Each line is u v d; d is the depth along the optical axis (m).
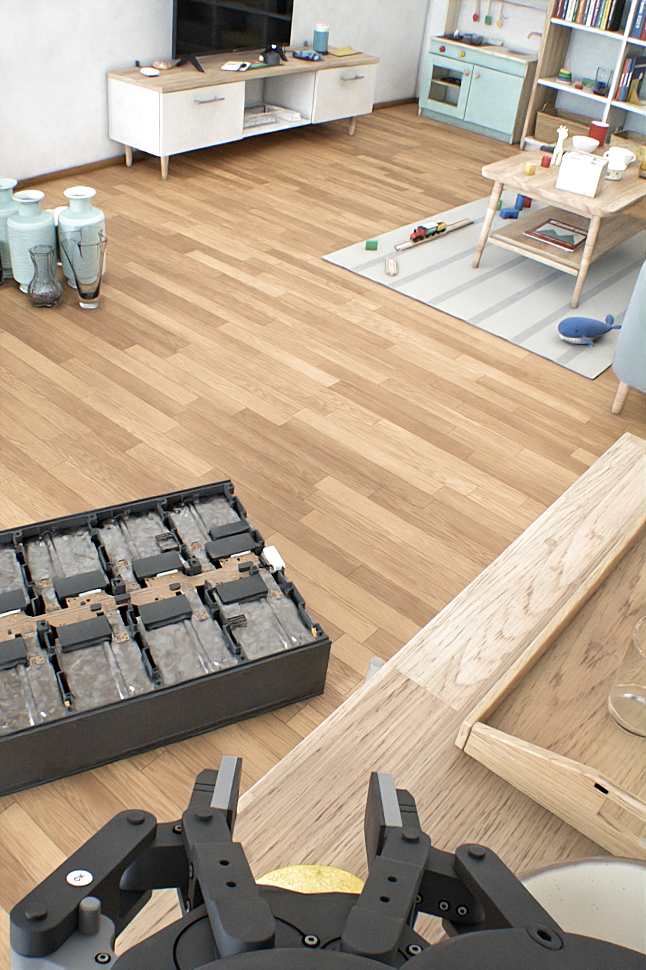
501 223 3.780
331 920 0.188
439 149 4.690
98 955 0.173
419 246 3.439
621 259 3.606
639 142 4.682
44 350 2.513
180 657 1.481
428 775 0.569
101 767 1.438
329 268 3.183
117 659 1.461
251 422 2.316
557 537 0.784
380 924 0.175
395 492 2.137
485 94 4.909
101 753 1.418
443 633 0.675
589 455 2.362
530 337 2.888
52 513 1.943
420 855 0.218
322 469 2.181
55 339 2.571
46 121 3.530
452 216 3.778
